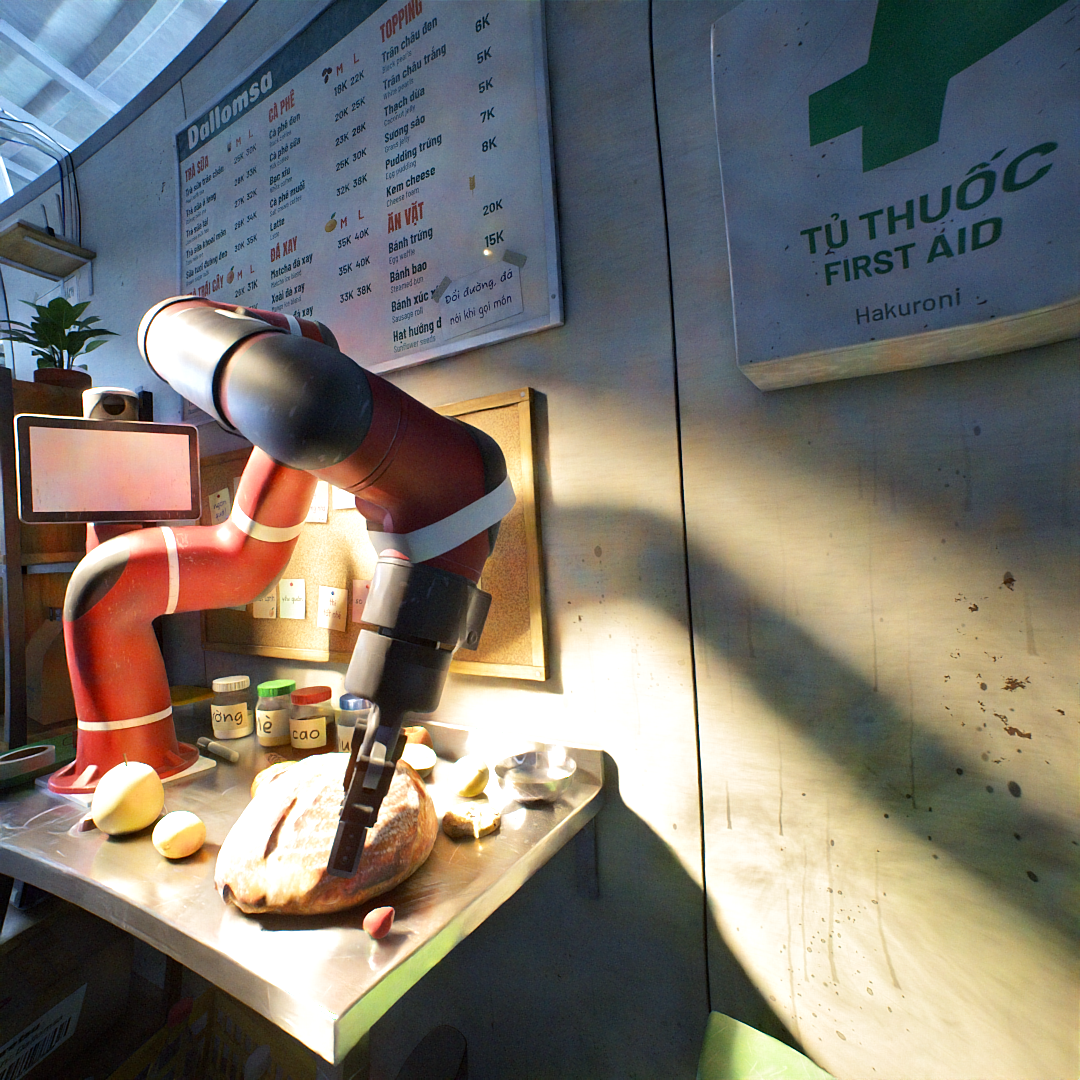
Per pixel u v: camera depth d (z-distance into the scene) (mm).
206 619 1326
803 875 690
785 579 699
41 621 1438
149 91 1441
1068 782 572
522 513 877
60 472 878
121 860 664
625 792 811
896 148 518
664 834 782
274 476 846
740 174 588
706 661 749
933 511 617
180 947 535
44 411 1374
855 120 534
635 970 805
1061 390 564
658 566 779
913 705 629
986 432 591
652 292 778
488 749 914
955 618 608
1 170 2050
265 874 538
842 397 663
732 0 718
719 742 742
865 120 530
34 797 869
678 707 769
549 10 850
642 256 784
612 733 819
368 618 448
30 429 857
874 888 651
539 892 887
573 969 858
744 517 722
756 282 584
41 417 866
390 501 434
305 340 412
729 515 731
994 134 490
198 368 460
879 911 649
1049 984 596
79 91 2248
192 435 1008
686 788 766
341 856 424
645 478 787
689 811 764
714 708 745
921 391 621
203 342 468
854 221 535
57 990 1318
